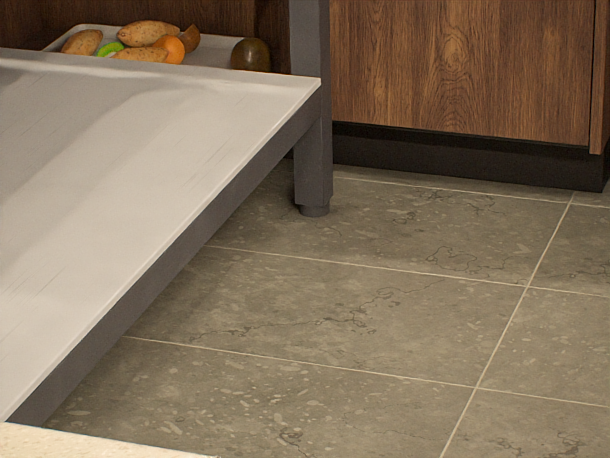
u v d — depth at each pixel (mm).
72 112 2661
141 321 2569
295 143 2823
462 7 2782
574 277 2654
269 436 2281
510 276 2663
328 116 2820
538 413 2313
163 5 3276
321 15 2728
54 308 2100
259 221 2861
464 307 2579
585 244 2753
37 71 2823
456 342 2487
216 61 3177
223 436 2284
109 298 2119
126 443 538
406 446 2251
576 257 2713
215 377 2420
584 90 2772
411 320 2549
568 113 2797
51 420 2332
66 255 2226
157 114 2644
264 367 2440
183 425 2311
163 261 2255
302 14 2728
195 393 2383
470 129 2863
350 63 2884
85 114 2652
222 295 2635
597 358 2436
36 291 2141
